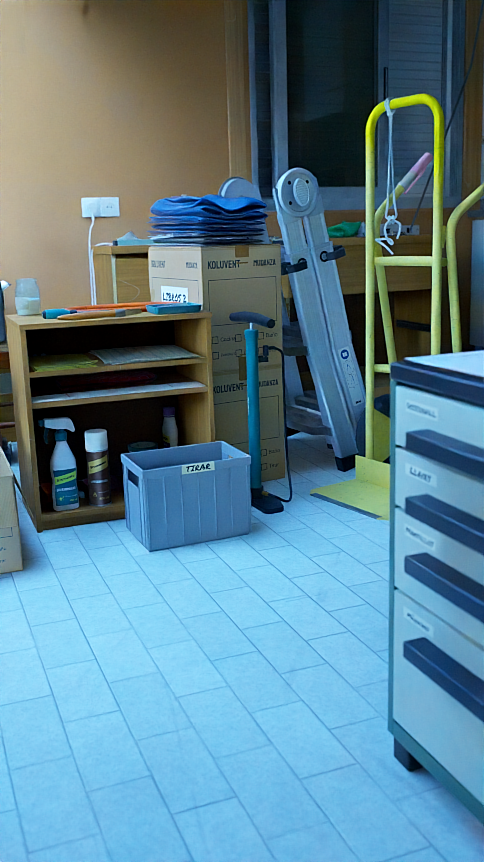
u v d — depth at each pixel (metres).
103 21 3.759
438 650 1.144
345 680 1.560
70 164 3.825
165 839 1.163
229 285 2.625
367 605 1.867
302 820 1.192
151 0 3.815
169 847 1.147
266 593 1.946
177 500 2.220
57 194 3.829
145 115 3.902
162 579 2.044
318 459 3.067
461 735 1.123
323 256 2.765
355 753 1.341
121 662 1.652
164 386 2.489
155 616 1.847
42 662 1.661
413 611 1.204
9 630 1.802
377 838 1.151
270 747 1.364
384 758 1.326
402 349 4.490
